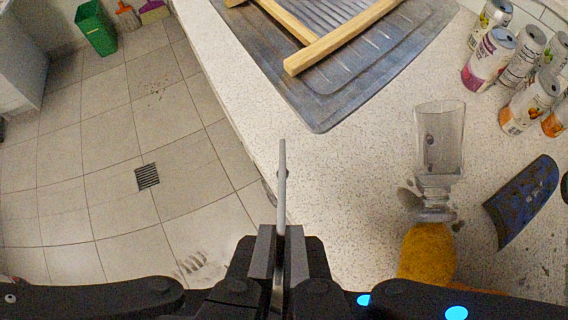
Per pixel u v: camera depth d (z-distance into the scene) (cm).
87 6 175.4
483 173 18.4
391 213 19.7
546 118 16.8
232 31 52.9
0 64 109.4
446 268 7.9
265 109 36.5
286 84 39.6
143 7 198.3
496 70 24.6
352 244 17.8
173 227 77.8
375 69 38.7
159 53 175.5
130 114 132.2
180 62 165.7
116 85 152.5
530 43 22.0
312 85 39.3
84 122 127.3
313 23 48.6
